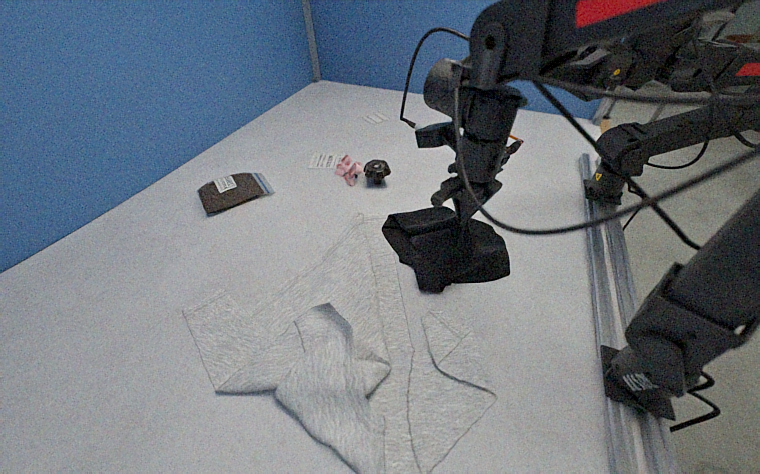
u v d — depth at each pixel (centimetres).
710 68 47.2
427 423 37.6
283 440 36.6
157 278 53.5
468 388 40.5
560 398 39.8
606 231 61.4
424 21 96.2
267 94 100.2
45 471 35.2
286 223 63.3
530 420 38.0
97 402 39.8
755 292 24.2
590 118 97.4
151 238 60.4
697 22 42.1
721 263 24.8
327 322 46.3
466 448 36.0
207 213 65.6
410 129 92.4
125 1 60.5
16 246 55.4
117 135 64.3
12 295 51.4
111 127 63.0
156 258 56.8
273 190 71.2
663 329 30.2
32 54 51.6
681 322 28.5
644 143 54.9
